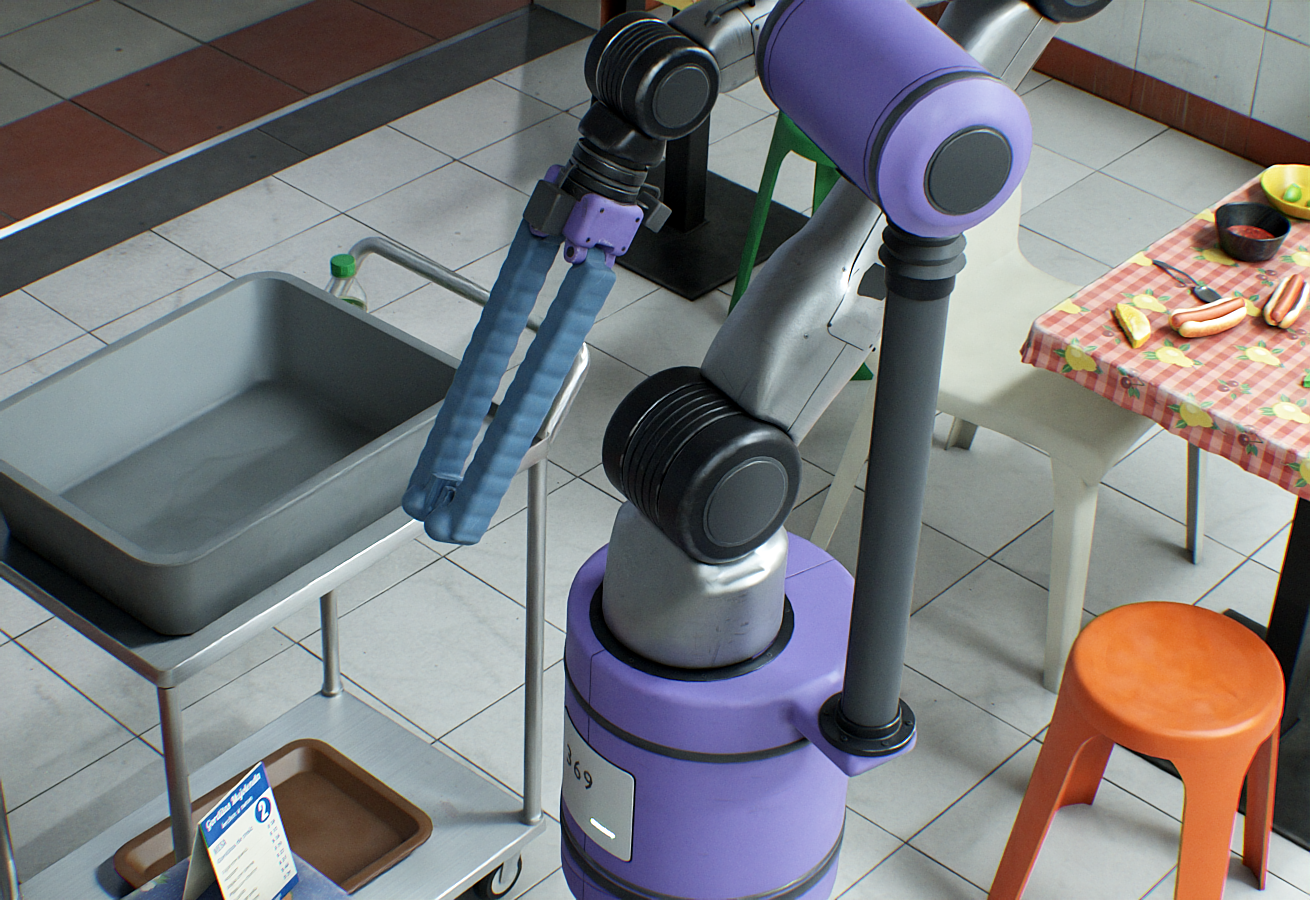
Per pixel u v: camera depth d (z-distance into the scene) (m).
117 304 4.850
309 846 3.434
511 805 3.525
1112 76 5.703
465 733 3.871
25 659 3.966
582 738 2.442
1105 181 5.417
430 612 4.111
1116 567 4.281
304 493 2.822
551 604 4.141
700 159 5.070
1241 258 3.649
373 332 3.116
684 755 2.361
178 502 3.025
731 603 2.319
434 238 5.099
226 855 2.442
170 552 2.943
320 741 3.570
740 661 2.366
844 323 2.261
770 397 2.263
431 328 4.820
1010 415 3.852
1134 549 4.325
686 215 5.115
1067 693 3.366
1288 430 3.299
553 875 3.624
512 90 5.653
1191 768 3.264
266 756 3.540
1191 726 3.257
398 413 3.129
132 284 4.913
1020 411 3.853
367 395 3.156
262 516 2.782
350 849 3.433
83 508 3.007
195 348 3.147
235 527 2.764
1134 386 3.404
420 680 3.970
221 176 5.283
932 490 4.447
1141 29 5.593
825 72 1.896
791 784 2.408
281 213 5.161
